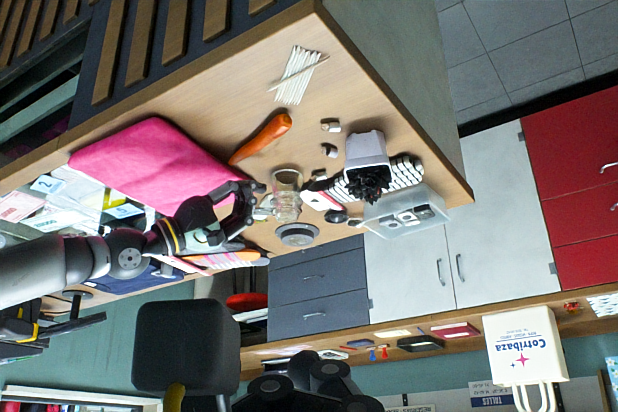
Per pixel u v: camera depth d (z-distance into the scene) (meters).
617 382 1.950
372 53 0.768
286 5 0.659
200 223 0.796
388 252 2.344
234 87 0.725
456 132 1.123
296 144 0.861
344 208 1.029
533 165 2.110
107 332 2.465
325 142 0.858
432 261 2.208
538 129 2.153
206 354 0.099
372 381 2.645
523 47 1.964
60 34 1.059
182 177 0.909
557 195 2.013
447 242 2.201
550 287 1.909
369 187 0.809
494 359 1.965
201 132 0.822
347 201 1.009
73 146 0.848
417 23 1.076
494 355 1.970
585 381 2.127
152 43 0.824
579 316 2.106
